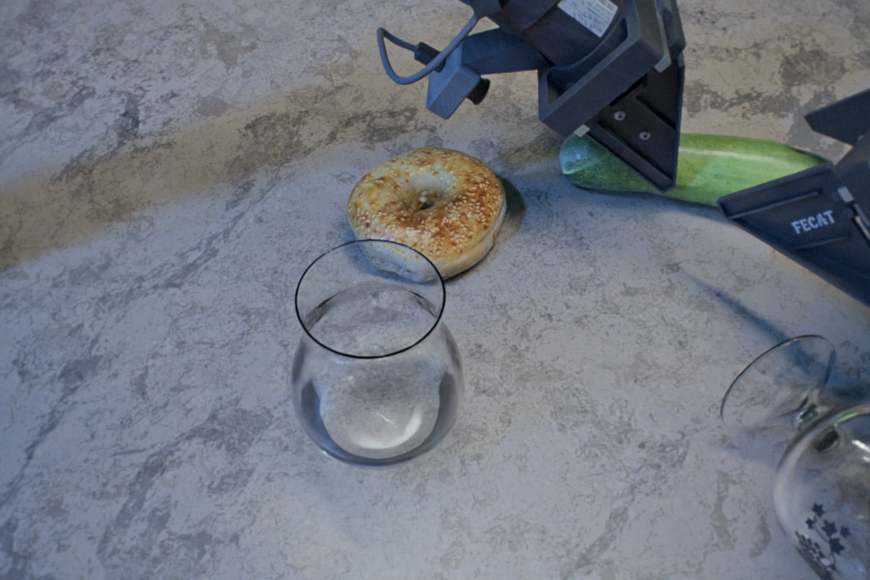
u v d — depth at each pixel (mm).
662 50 451
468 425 470
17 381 486
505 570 421
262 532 433
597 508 440
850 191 402
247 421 471
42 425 469
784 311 515
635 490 446
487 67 504
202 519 437
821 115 504
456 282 529
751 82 644
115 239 551
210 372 490
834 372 489
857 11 701
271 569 421
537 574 420
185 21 691
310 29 684
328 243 548
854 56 664
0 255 543
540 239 550
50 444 462
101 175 586
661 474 452
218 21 691
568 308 517
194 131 612
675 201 570
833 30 685
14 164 593
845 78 648
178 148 601
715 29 684
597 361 494
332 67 655
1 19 696
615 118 510
